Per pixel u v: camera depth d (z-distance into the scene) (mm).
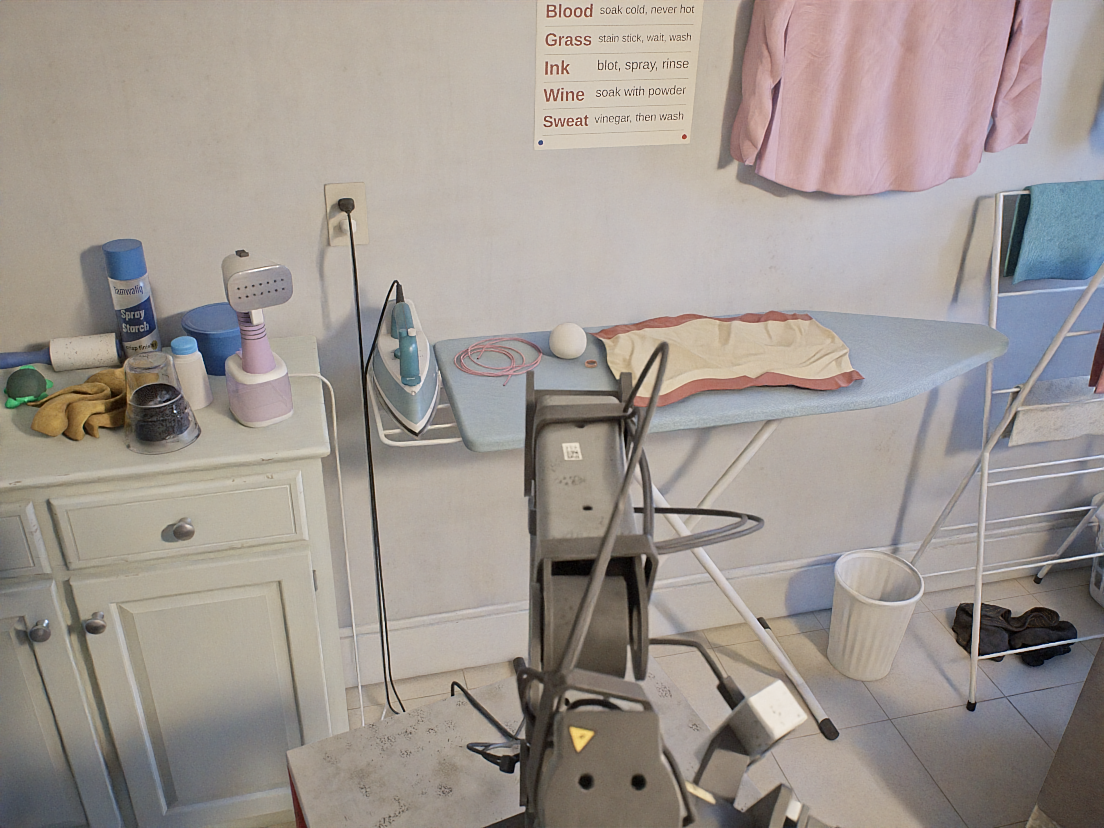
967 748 2160
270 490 1502
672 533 2309
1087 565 2729
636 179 1848
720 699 2266
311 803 916
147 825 1769
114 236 1662
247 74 1590
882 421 2301
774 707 517
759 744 520
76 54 1515
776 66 1704
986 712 2252
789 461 2290
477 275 1863
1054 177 2084
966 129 1887
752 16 1734
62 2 1477
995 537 2588
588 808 420
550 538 567
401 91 1663
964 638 2439
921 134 1848
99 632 1505
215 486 1475
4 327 1691
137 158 1611
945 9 1744
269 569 1563
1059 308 2267
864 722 2217
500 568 2230
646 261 1939
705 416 1644
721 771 524
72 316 1711
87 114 1560
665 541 568
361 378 1806
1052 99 1989
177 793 1753
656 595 2370
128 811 1766
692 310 2021
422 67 1653
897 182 1905
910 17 1747
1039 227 2032
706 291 2007
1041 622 2438
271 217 1713
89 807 1713
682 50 1747
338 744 977
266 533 1538
